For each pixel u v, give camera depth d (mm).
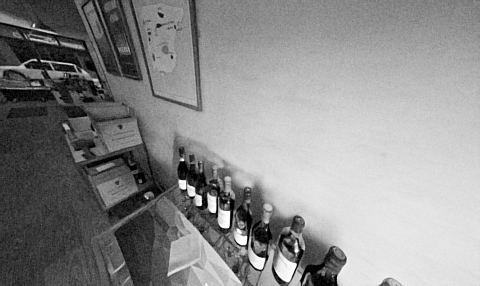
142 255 538
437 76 298
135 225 632
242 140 680
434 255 387
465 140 304
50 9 4302
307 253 639
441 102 304
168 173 1608
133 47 1127
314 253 614
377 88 346
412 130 335
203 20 612
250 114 600
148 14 847
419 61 304
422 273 414
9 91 5594
